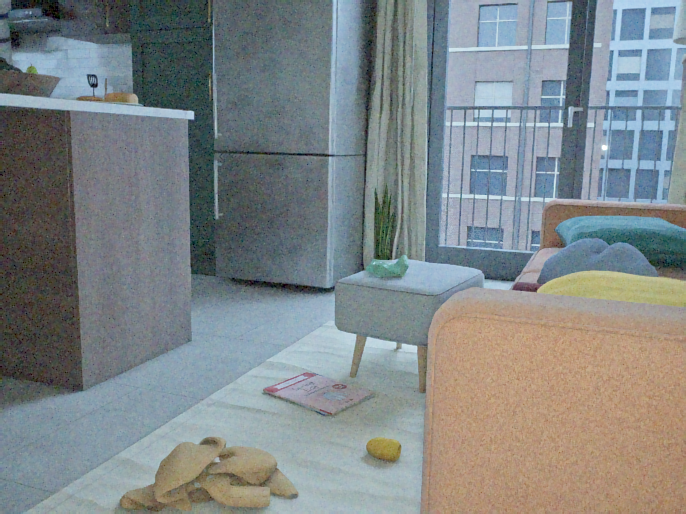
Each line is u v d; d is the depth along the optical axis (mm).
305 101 3335
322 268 3437
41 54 4778
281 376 2223
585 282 1134
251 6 3368
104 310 2136
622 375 760
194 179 3785
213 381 2184
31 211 2045
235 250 3618
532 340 800
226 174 3568
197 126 3725
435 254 4088
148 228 2313
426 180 4029
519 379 806
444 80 3911
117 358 2214
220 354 2463
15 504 1427
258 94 3426
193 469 1390
